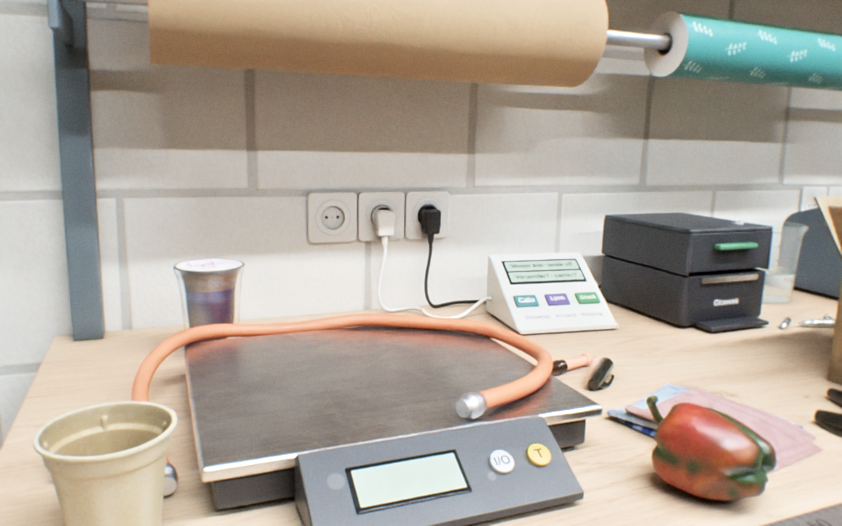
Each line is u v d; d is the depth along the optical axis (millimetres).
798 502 535
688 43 1002
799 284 1322
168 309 1001
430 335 812
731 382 810
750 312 1082
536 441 554
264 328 814
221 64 791
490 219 1183
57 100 854
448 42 841
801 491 553
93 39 901
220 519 498
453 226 1157
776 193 1437
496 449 539
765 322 1050
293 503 522
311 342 775
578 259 1117
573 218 1250
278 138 1017
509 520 505
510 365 710
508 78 925
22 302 924
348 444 521
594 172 1249
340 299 1102
